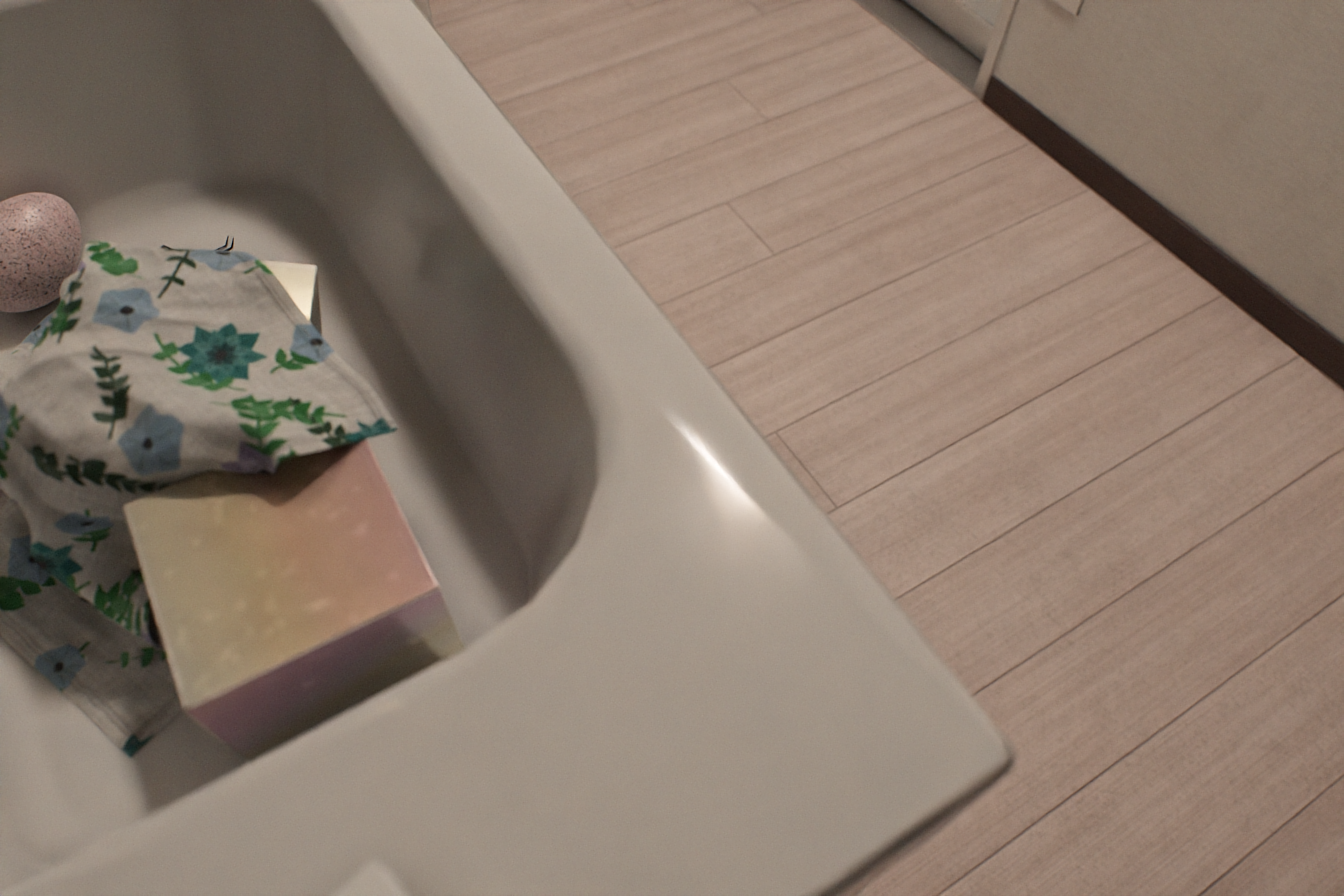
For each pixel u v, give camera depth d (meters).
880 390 1.396
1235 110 1.382
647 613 0.325
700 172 1.666
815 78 1.829
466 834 0.283
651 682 0.311
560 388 0.408
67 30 0.556
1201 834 1.049
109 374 0.407
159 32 0.579
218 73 0.600
